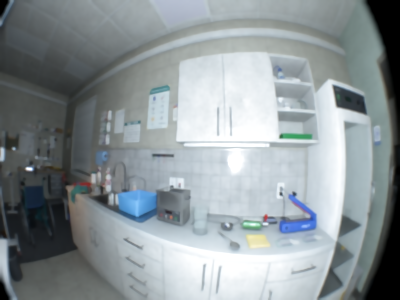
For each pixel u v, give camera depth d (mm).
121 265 933
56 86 2229
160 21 1398
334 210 452
